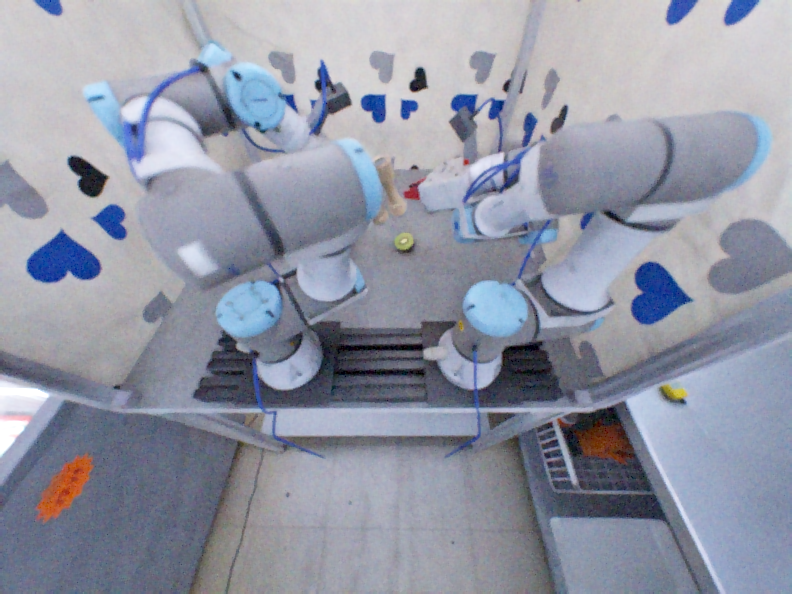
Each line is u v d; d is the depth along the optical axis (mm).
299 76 855
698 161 208
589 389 514
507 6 732
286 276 442
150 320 617
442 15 745
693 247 360
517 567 1018
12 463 512
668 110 393
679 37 377
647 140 200
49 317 437
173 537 875
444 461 1231
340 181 209
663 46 400
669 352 364
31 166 416
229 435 853
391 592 978
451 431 1103
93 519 643
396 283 722
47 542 558
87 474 628
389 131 988
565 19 630
